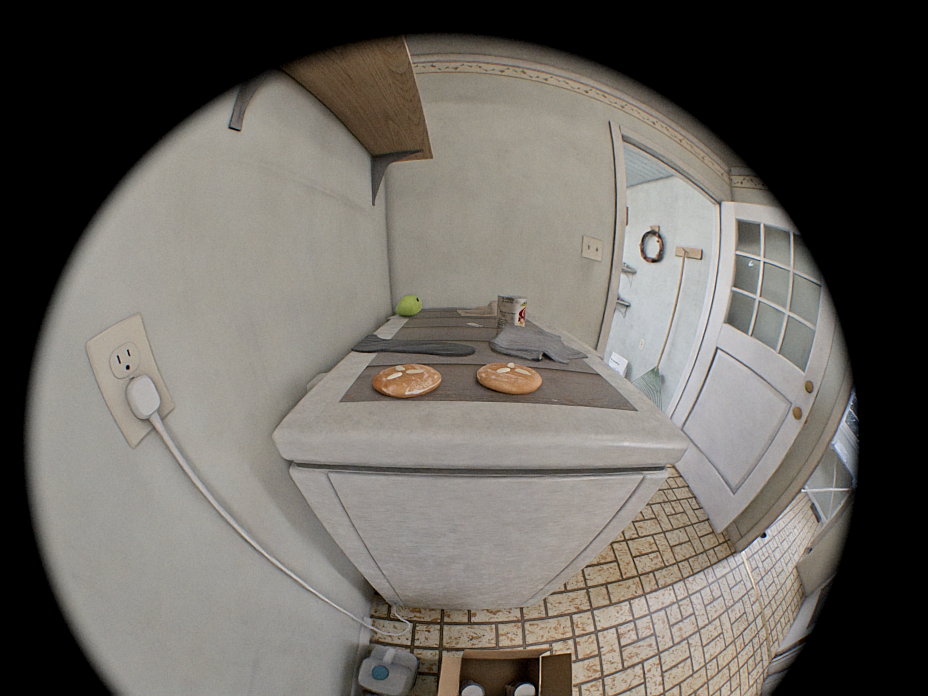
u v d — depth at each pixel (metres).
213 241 0.135
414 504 0.295
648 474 0.253
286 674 0.245
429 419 0.245
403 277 0.933
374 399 0.279
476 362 0.371
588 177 0.496
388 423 0.241
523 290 0.942
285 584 0.329
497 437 0.226
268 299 0.277
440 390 0.293
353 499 0.297
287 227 0.256
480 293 0.971
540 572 0.461
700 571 0.665
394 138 0.325
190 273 0.125
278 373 0.338
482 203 0.686
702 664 0.296
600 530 0.340
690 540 0.822
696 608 0.530
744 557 0.581
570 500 0.282
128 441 0.094
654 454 0.225
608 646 0.561
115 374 0.069
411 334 0.529
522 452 0.231
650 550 0.848
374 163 0.451
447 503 0.291
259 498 0.299
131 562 0.076
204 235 0.117
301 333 0.388
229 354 0.226
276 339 0.319
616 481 0.257
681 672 0.329
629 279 1.649
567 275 0.863
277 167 0.153
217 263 0.158
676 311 1.173
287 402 0.372
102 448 0.063
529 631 0.678
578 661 0.546
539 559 0.409
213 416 0.212
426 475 0.265
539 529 0.330
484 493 0.275
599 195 0.549
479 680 0.476
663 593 0.660
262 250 0.226
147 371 0.108
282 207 0.220
